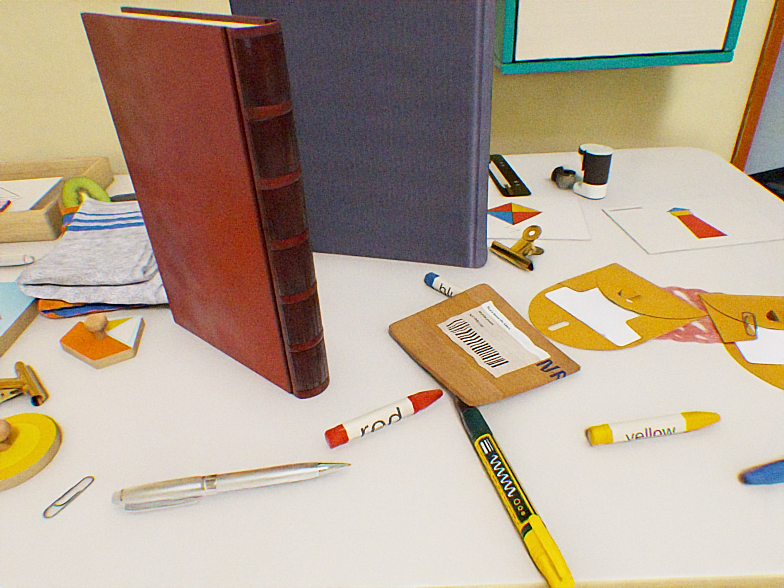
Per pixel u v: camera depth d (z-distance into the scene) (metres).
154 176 0.405
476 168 0.502
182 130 0.354
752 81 0.774
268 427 0.393
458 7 0.437
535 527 0.301
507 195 0.686
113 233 0.584
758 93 0.774
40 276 0.498
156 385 0.435
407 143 0.506
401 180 0.527
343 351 0.458
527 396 0.406
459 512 0.330
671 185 0.694
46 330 0.503
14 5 0.717
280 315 0.378
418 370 0.435
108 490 0.355
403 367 0.438
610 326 0.465
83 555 0.319
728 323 0.461
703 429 0.373
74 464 0.374
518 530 0.313
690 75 0.769
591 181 0.660
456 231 0.538
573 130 0.807
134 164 0.417
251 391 0.424
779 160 2.140
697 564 0.297
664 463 0.352
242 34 0.284
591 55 0.632
